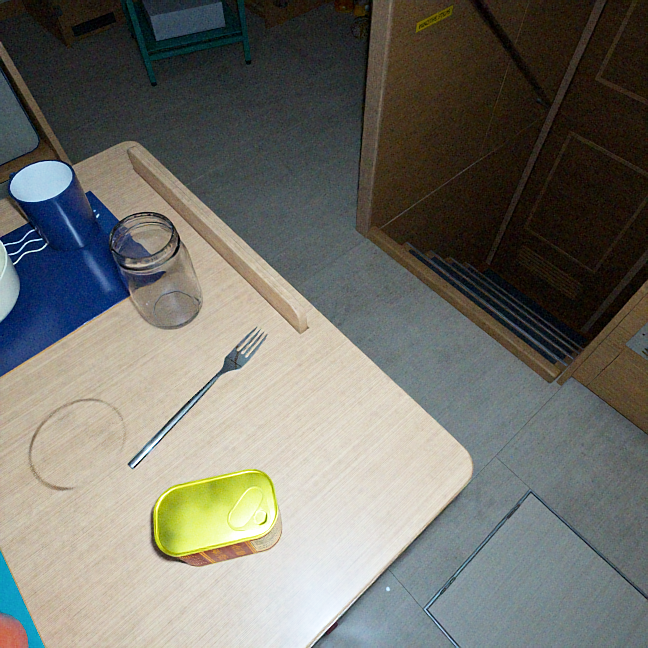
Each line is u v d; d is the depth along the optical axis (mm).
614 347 1171
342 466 515
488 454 1292
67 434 535
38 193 654
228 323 611
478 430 1328
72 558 469
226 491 423
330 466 515
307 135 2005
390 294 1573
